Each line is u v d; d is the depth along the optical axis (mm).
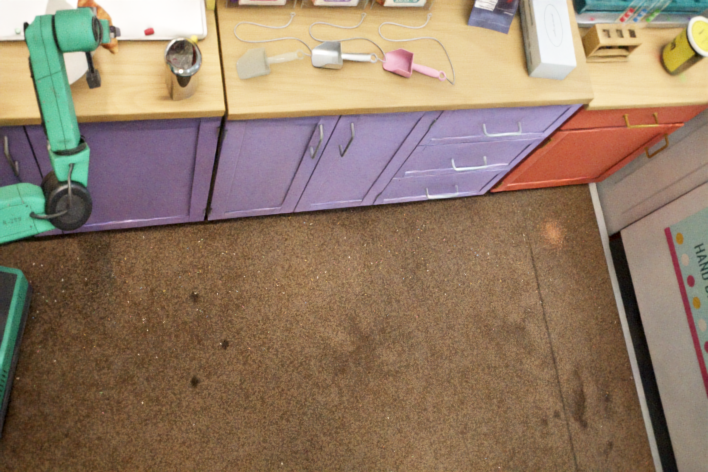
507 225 2849
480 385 2623
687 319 2565
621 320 2894
